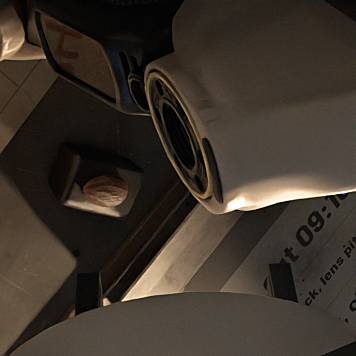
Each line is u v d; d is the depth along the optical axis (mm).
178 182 491
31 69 417
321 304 601
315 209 562
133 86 289
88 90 313
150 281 487
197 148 259
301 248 568
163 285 499
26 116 424
